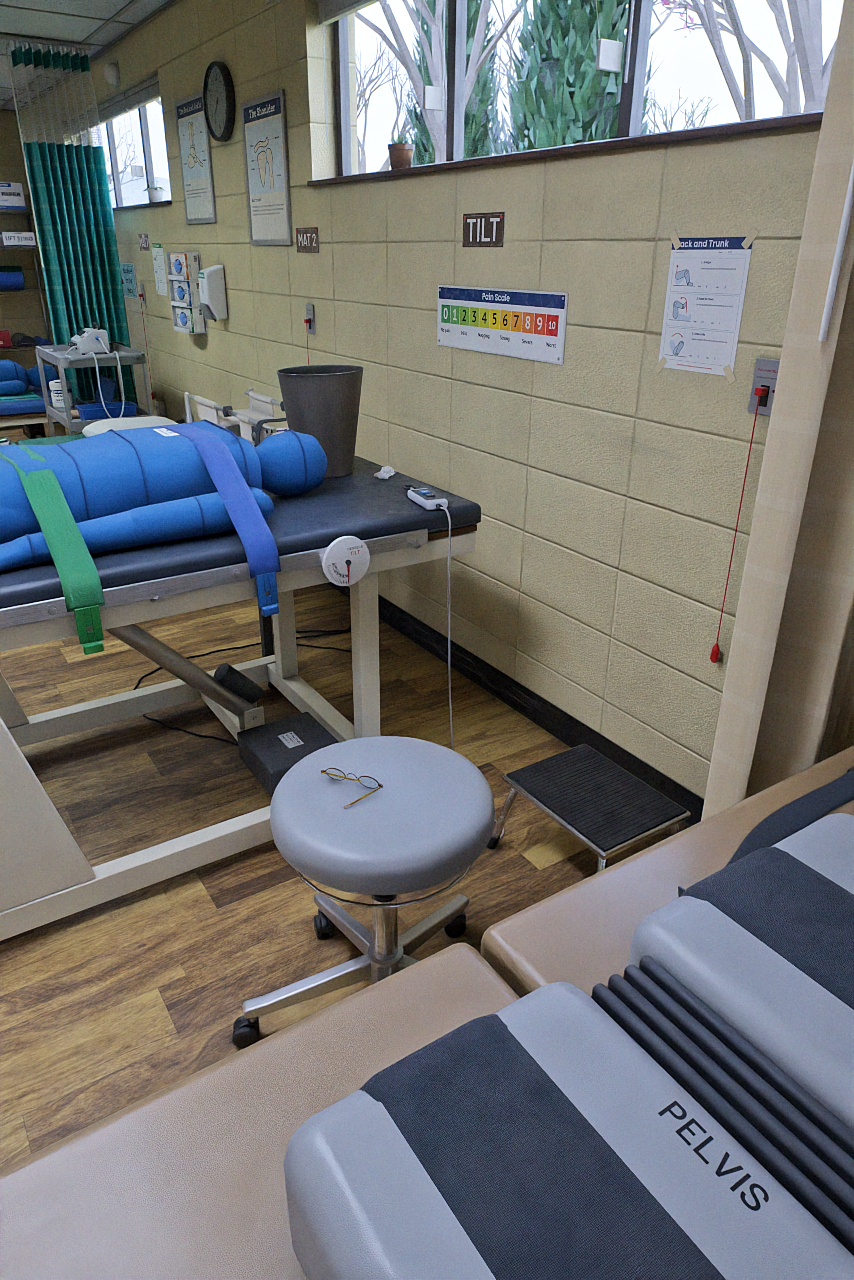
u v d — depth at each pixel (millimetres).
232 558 1869
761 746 1396
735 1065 603
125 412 4775
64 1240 596
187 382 4932
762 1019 629
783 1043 612
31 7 4018
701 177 1793
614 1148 533
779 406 1176
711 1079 598
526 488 2520
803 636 1291
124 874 1914
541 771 2074
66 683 2960
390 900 1560
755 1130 558
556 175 2140
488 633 2864
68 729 2567
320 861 1326
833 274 1062
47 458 1836
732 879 759
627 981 685
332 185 3069
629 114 2042
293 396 2321
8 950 1832
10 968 1786
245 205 3728
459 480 2806
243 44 3406
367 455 3300
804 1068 597
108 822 2244
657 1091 569
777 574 1234
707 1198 505
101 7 4008
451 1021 768
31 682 2964
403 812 1413
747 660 1311
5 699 2434
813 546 1238
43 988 1739
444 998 792
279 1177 638
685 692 2162
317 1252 505
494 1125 543
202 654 3165
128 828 2221
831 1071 588
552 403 2341
